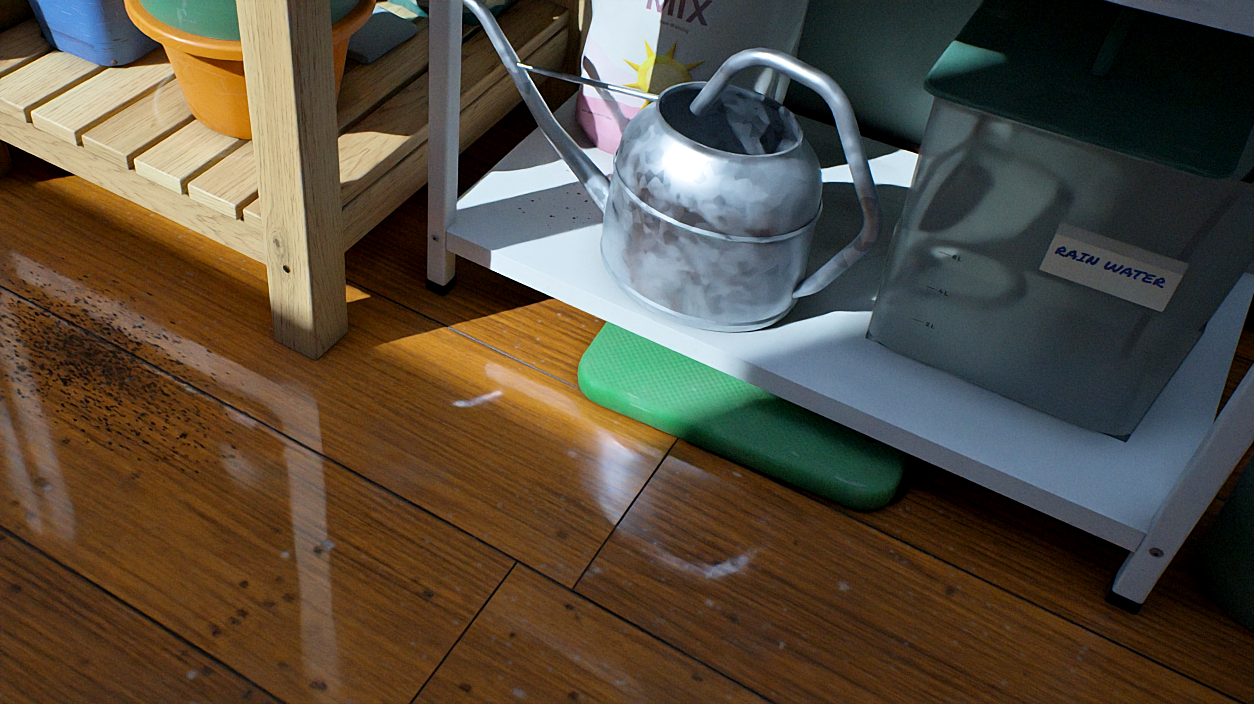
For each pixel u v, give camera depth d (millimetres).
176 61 1144
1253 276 1204
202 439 1107
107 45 1247
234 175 1148
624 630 980
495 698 932
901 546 1054
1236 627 1016
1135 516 982
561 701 932
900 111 1347
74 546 1018
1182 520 945
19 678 932
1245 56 974
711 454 1119
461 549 1030
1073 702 957
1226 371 1107
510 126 1496
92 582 994
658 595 1005
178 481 1071
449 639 967
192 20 1075
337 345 1202
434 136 1138
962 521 1078
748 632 984
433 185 1176
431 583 1004
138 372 1165
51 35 1274
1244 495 984
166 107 1224
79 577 997
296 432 1117
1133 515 983
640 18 1192
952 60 960
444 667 949
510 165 1291
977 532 1070
